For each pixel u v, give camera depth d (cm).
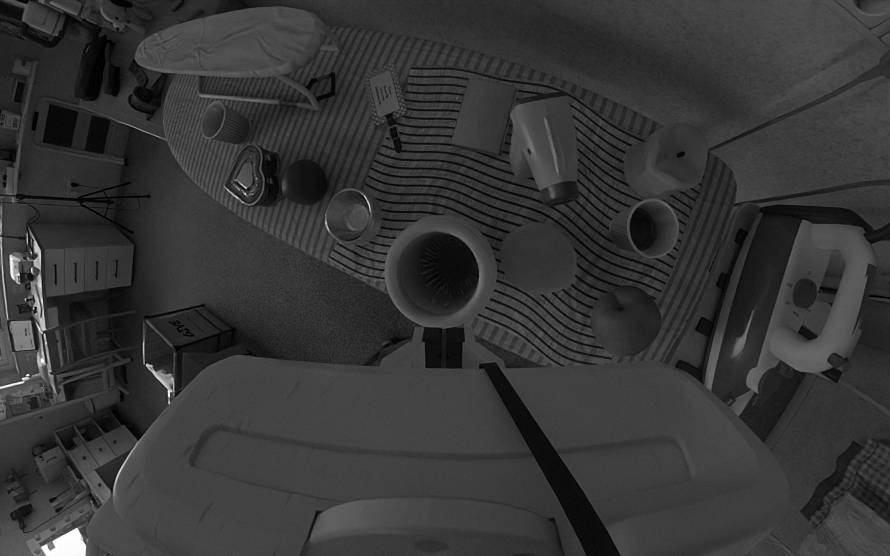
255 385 8.7
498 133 31.4
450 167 34.4
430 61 33.2
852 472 41.6
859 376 64.3
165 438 6.0
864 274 14.1
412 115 34.4
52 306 120.1
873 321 48.1
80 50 103.9
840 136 20.5
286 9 25.4
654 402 7.7
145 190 167.3
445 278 35.8
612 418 7.4
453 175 34.4
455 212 34.8
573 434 7.0
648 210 27.5
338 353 142.6
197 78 40.7
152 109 51.8
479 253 21.3
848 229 16.1
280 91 38.1
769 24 16.7
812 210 19.4
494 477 6.2
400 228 36.6
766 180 39.9
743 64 23.4
